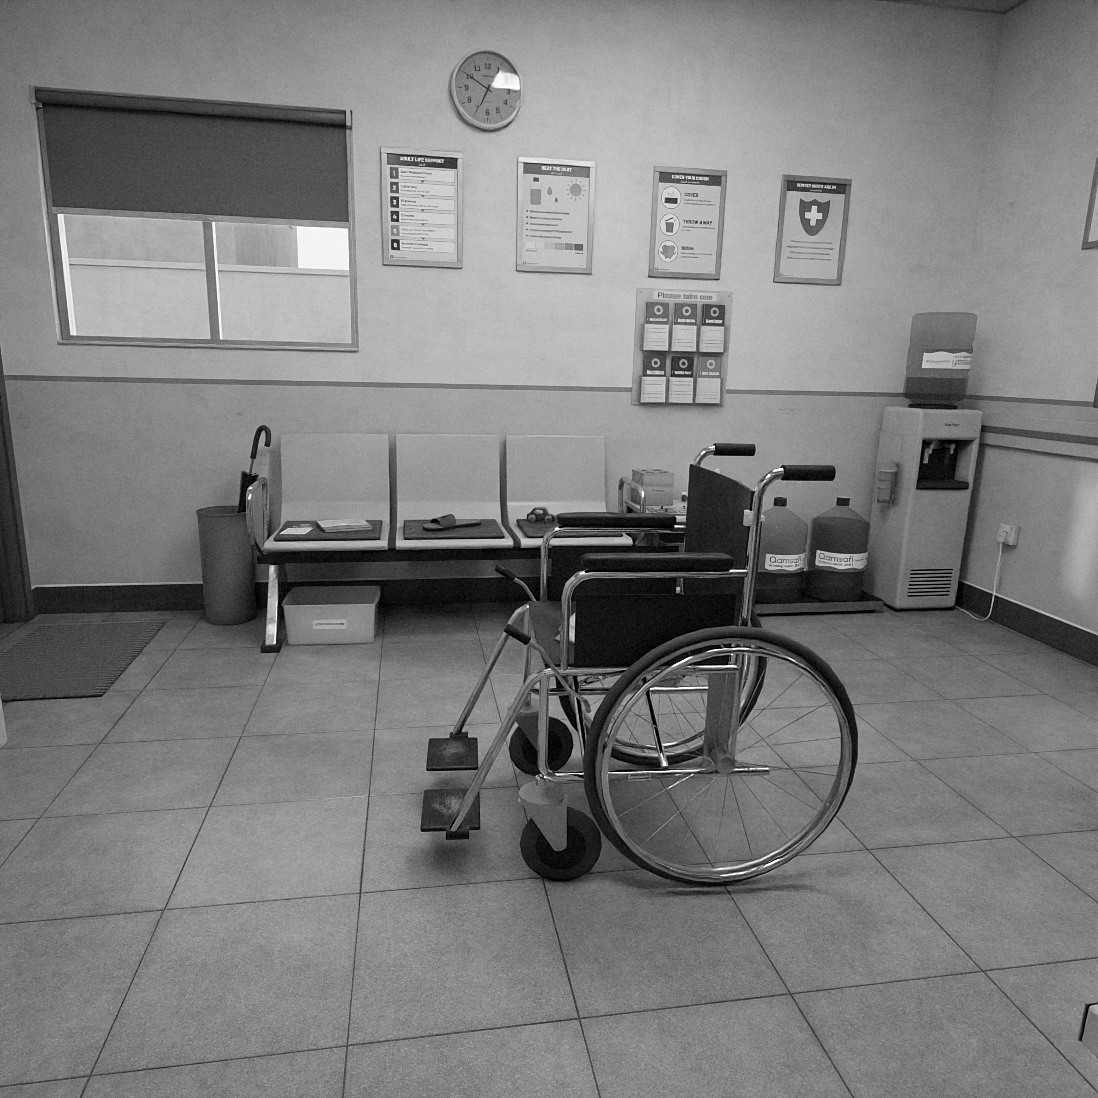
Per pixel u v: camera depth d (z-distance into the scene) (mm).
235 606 3358
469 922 1609
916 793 2146
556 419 3642
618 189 3458
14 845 1825
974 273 3774
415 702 2646
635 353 3628
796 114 3511
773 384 3778
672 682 2158
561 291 3516
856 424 3896
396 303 3412
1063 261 3262
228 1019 1358
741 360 3725
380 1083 1245
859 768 2275
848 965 1517
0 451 3178
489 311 3484
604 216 3474
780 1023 1378
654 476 3557
